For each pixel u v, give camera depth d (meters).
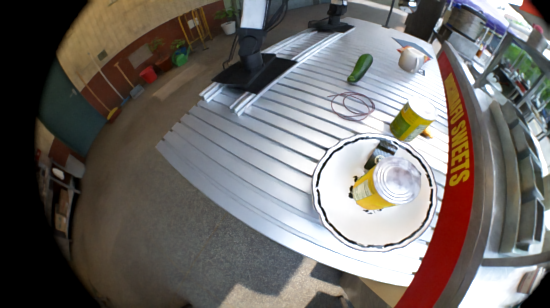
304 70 0.486
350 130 0.373
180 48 1.997
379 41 0.685
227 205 0.272
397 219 0.246
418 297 0.194
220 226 0.882
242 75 0.401
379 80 0.477
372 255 0.231
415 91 0.468
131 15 0.702
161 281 0.551
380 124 0.379
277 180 0.315
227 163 0.316
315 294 0.676
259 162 0.320
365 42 0.654
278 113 0.388
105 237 0.559
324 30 0.721
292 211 0.284
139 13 0.809
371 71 0.504
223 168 0.322
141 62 1.502
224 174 0.304
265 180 0.302
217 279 0.678
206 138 0.356
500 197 0.189
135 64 1.411
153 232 0.770
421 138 0.365
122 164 1.031
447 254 0.230
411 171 0.202
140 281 0.465
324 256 0.232
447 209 0.337
